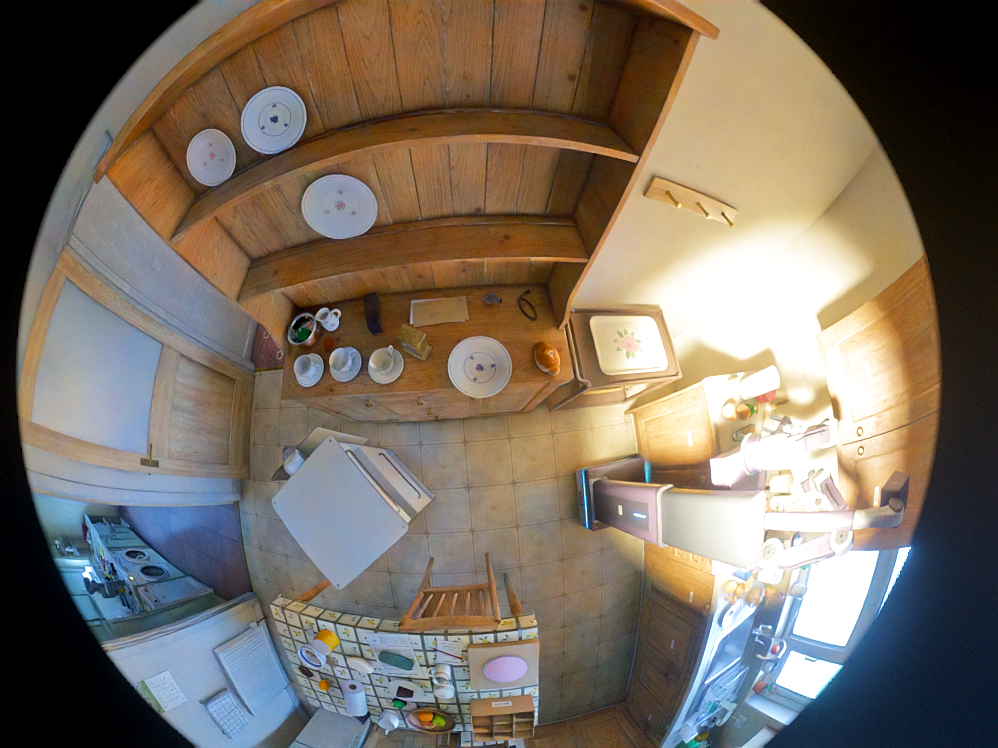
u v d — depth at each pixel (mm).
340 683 611
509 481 1683
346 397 1040
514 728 486
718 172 467
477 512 1619
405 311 1045
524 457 1731
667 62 152
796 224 491
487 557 1457
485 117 371
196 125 173
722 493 534
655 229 789
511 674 664
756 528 368
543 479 1688
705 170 481
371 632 754
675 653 735
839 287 367
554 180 603
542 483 1680
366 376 963
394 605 1384
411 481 1433
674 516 716
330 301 1048
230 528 1431
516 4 147
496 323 1035
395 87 322
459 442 1754
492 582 1135
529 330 1029
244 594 1179
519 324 1036
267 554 1411
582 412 1826
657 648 916
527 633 778
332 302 1059
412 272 957
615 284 1161
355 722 785
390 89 324
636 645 1208
